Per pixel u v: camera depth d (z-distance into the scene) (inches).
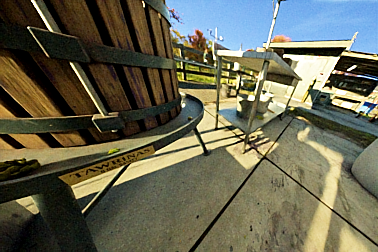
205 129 41.96
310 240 17.67
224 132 42.88
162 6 9.07
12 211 12.04
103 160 6.09
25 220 12.91
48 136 6.65
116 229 14.48
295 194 24.70
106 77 6.95
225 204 20.00
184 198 19.42
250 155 33.67
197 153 29.85
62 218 7.31
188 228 16.01
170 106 12.21
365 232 20.45
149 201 17.97
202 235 15.76
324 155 42.82
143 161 24.30
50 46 4.72
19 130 5.75
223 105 75.05
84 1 5.40
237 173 26.63
